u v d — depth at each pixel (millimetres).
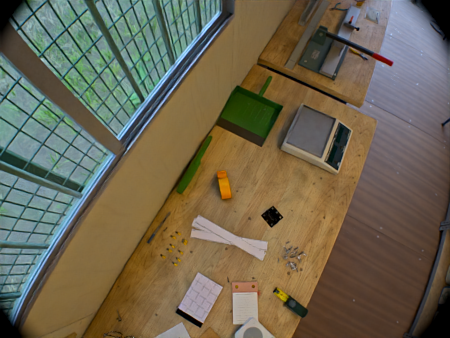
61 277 518
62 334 637
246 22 817
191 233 914
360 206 1818
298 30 1259
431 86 2201
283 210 939
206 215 939
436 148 1967
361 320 1544
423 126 2044
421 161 1929
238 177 988
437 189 1841
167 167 816
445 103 2132
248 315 809
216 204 953
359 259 1687
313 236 903
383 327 1515
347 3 1347
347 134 1003
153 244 907
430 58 2338
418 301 1555
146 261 886
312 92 1119
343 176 979
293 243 897
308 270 863
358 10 1284
